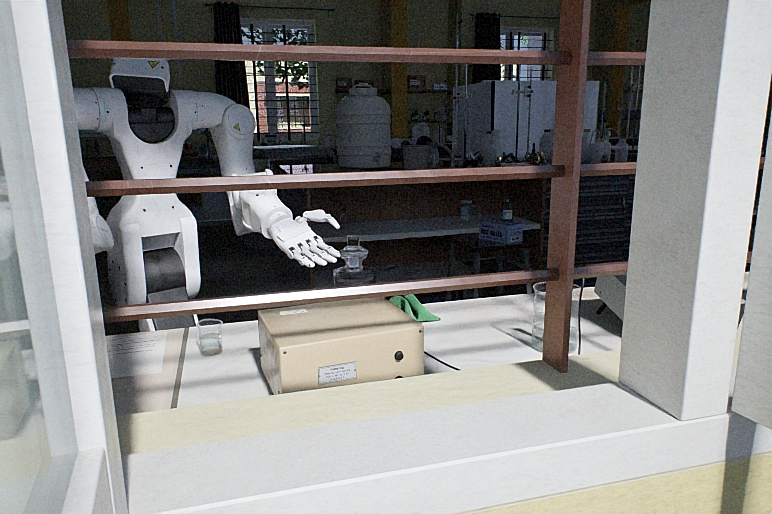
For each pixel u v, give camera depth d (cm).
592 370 66.1
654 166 47.3
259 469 40.9
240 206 131.8
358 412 57.2
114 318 52.6
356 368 87.9
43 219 26.7
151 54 48.8
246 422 55.6
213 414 57.2
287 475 40.2
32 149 26.0
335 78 906.1
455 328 123.9
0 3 24.5
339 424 46.9
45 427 28.6
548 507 44.8
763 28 40.6
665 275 47.0
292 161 528.7
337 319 94.1
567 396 51.1
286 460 42.0
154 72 136.4
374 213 332.9
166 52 49.0
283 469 40.9
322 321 93.3
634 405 49.4
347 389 62.1
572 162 60.3
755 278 44.5
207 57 50.1
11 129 25.5
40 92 25.6
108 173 798.8
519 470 43.2
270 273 469.9
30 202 26.4
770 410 44.5
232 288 428.4
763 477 50.5
